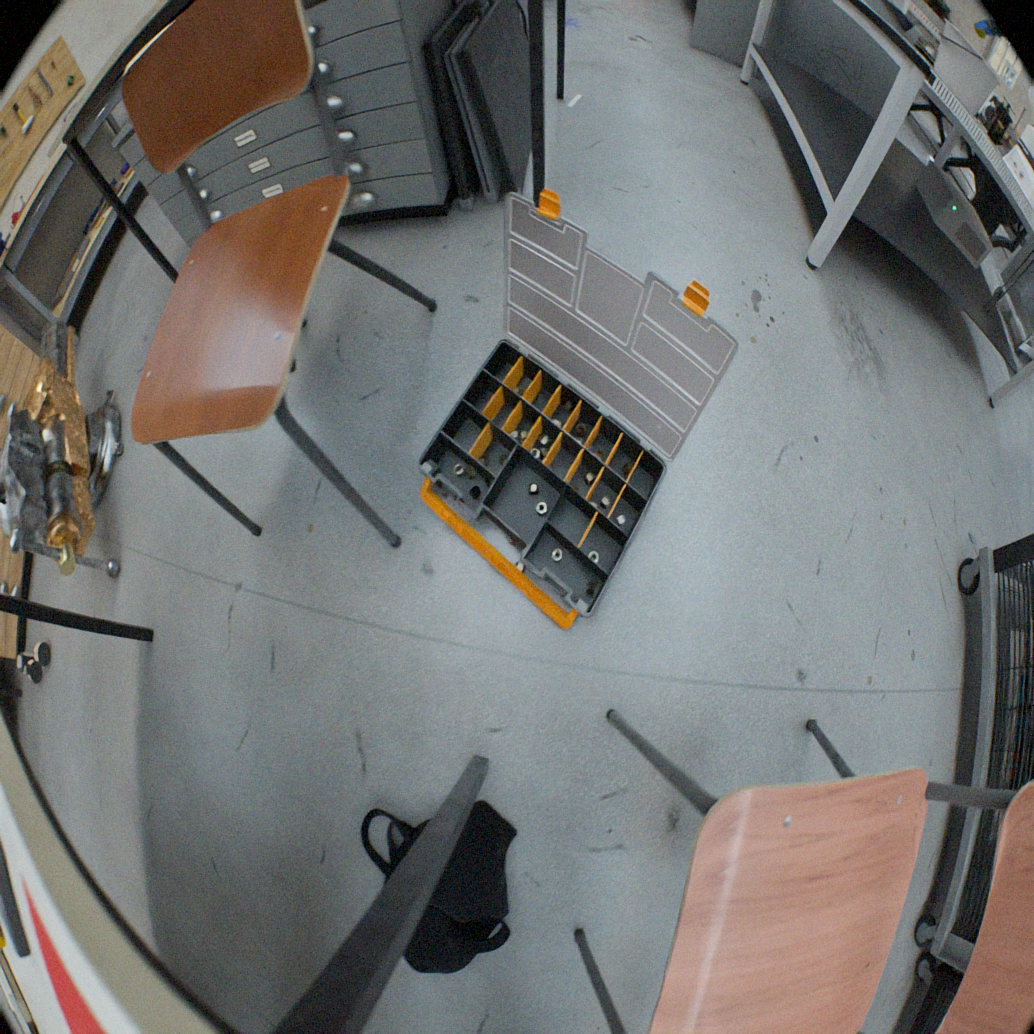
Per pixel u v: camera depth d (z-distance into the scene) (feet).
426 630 2.596
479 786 2.072
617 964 2.121
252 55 0.837
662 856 2.257
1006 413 2.657
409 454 2.815
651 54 3.933
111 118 2.716
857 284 2.999
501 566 2.575
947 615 2.332
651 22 4.297
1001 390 2.376
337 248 1.703
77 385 3.561
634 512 2.657
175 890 2.241
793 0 2.290
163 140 0.955
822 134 2.553
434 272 3.112
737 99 3.688
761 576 2.540
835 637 2.421
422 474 2.783
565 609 2.577
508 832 2.245
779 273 3.008
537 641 2.552
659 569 2.590
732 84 3.795
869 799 0.934
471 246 3.146
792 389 2.781
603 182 3.255
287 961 2.160
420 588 2.646
